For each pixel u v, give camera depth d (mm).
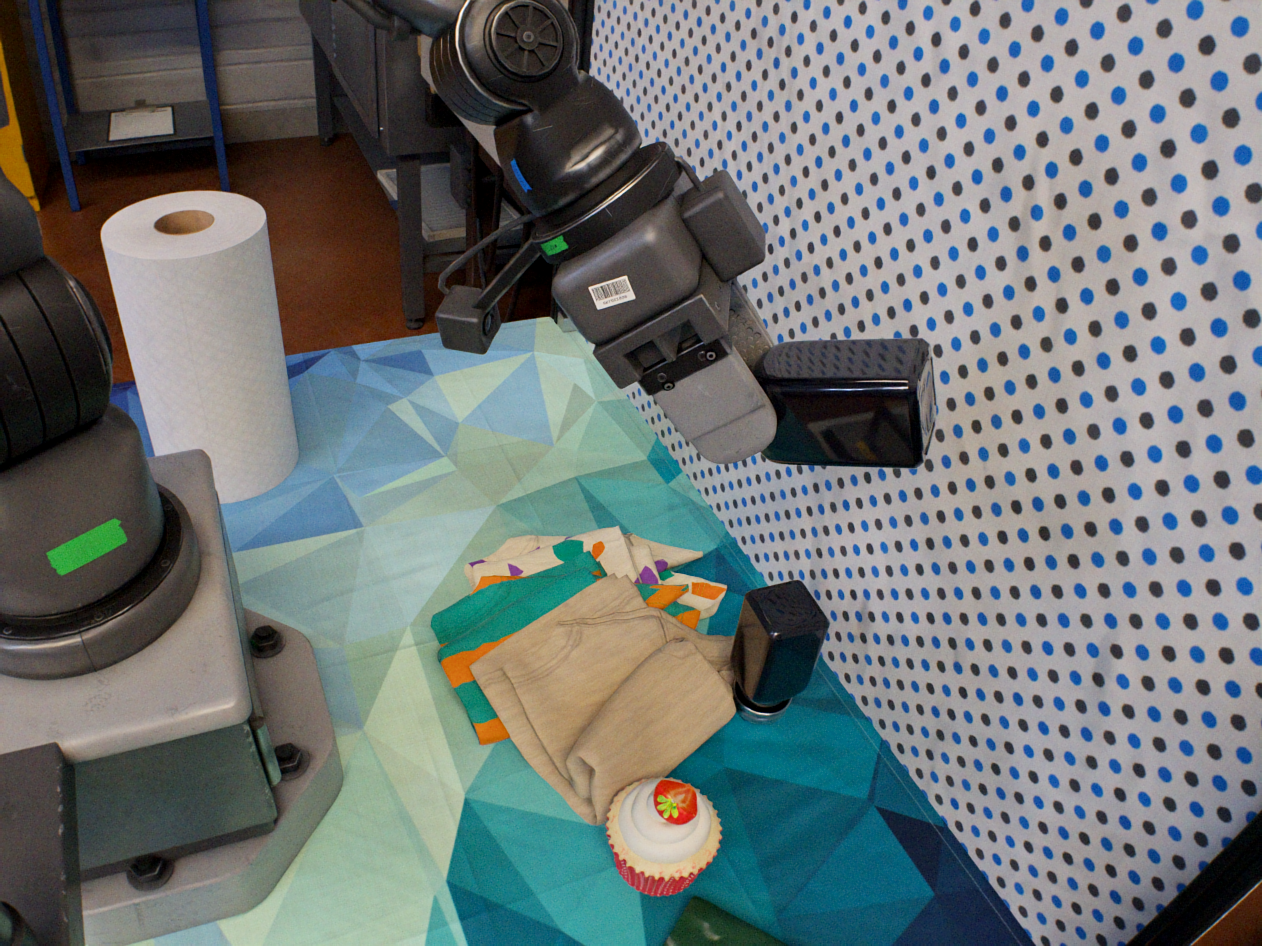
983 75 453
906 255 535
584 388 960
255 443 753
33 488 384
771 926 533
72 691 406
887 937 532
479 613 675
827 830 588
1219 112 343
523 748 605
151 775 422
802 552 704
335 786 562
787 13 588
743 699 645
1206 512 386
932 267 517
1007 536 503
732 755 628
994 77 446
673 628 679
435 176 2801
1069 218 424
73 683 410
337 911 512
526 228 1458
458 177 2036
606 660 645
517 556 729
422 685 648
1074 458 450
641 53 783
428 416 896
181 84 3220
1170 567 408
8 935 277
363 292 2608
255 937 493
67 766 387
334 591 708
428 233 2463
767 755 630
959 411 520
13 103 2616
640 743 588
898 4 496
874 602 630
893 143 525
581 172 355
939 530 555
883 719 645
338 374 937
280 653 598
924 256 522
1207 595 392
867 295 575
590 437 895
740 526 787
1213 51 339
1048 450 465
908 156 516
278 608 688
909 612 597
